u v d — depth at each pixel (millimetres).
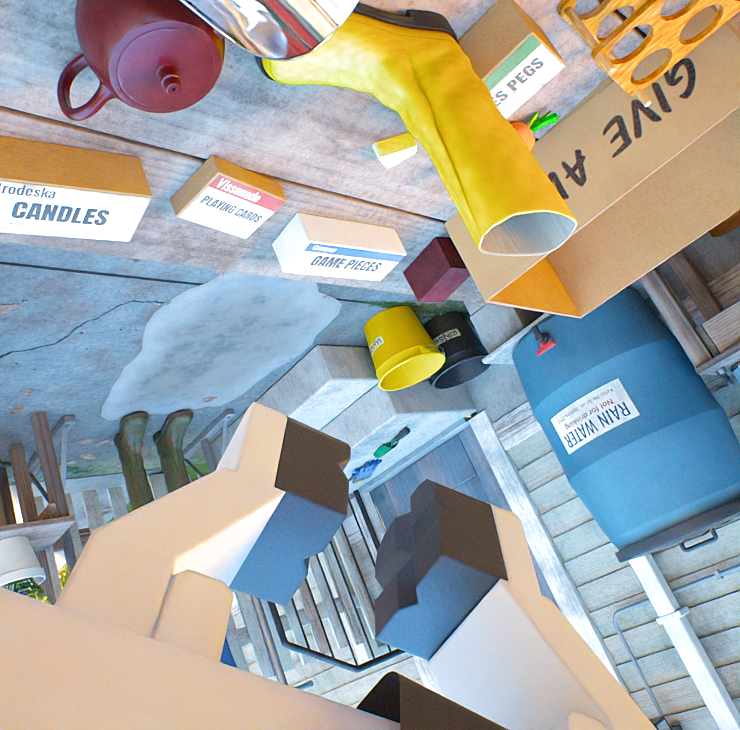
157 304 2247
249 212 682
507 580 87
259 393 3187
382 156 690
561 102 756
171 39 448
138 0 432
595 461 2348
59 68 496
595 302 1017
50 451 2507
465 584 88
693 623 2765
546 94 734
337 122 652
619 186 735
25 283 1918
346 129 665
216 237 734
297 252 748
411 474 3817
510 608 85
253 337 2687
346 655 4114
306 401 2998
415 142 698
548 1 619
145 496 2860
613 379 2344
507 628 85
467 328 3167
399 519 104
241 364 2851
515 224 546
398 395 3122
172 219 683
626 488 2288
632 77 673
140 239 691
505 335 2703
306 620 3626
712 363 2191
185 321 2398
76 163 552
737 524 2655
